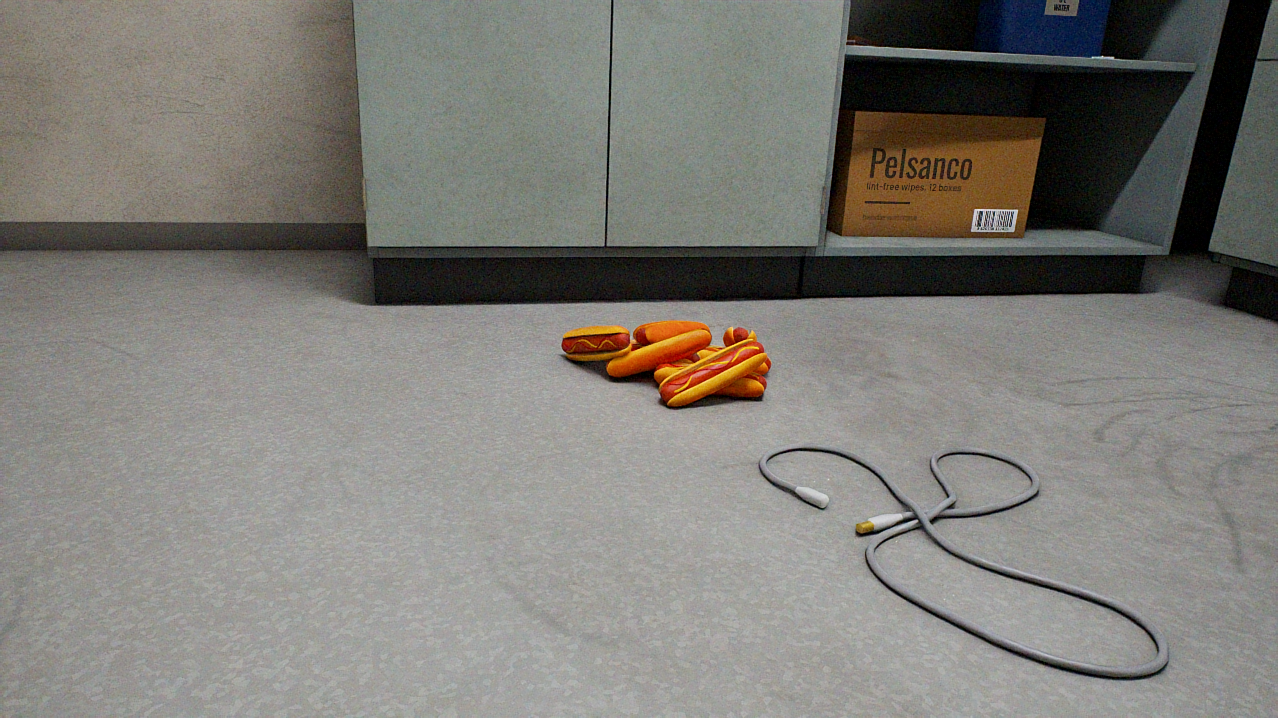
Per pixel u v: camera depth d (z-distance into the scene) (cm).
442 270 149.1
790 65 143.3
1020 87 208.3
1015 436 101.1
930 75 202.6
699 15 137.7
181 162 179.0
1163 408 112.4
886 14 195.8
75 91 171.0
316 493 80.8
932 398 112.7
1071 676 59.4
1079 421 106.7
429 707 54.0
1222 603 68.8
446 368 116.7
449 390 108.6
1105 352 136.5
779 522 78.8
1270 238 154.4
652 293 158.5
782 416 104.4
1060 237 178.7
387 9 128.0
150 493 79.5
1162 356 135.5
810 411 106.4
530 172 140.0
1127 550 76.4
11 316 132.3
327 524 75.3
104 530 72.9
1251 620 66.7
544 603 65.2
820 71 144.7
